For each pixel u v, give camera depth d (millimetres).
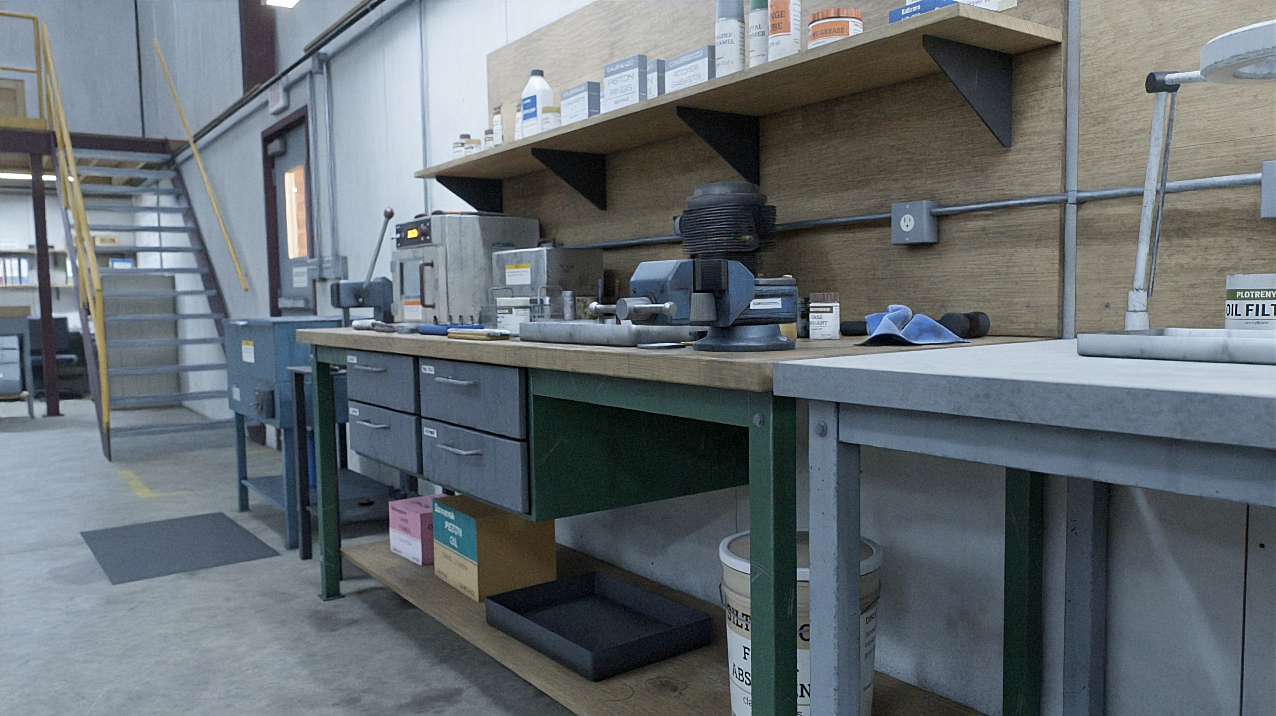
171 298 9233
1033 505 1712
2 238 10414
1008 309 1771
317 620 2948
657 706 1923
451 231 2943
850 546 1245
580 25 2922
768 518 1332
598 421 1989
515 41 3267
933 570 1973
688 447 2138
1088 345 1217
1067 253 1690
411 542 3022
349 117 4769
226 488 5081
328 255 5186
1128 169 1573
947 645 1956
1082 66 1626
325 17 5825
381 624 2900
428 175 3258
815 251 2167
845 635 1249
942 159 1870
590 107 2453
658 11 2594
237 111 6458
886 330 1540
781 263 2260
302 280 5830
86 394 10652
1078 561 1633
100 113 11616
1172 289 1526
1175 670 1579
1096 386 884
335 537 3154
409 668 2550
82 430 7568
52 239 10689
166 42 10317
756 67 1861
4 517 4481
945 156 1864
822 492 1243
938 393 1030
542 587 2540
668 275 1387
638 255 2743
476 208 3356
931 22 1521
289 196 5998
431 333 2393
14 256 10487
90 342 6555
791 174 2215
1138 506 1613
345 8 5527
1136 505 1616
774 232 2093
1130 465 911
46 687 2469
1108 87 1592
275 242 6227
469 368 2073
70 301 10825
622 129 2431
